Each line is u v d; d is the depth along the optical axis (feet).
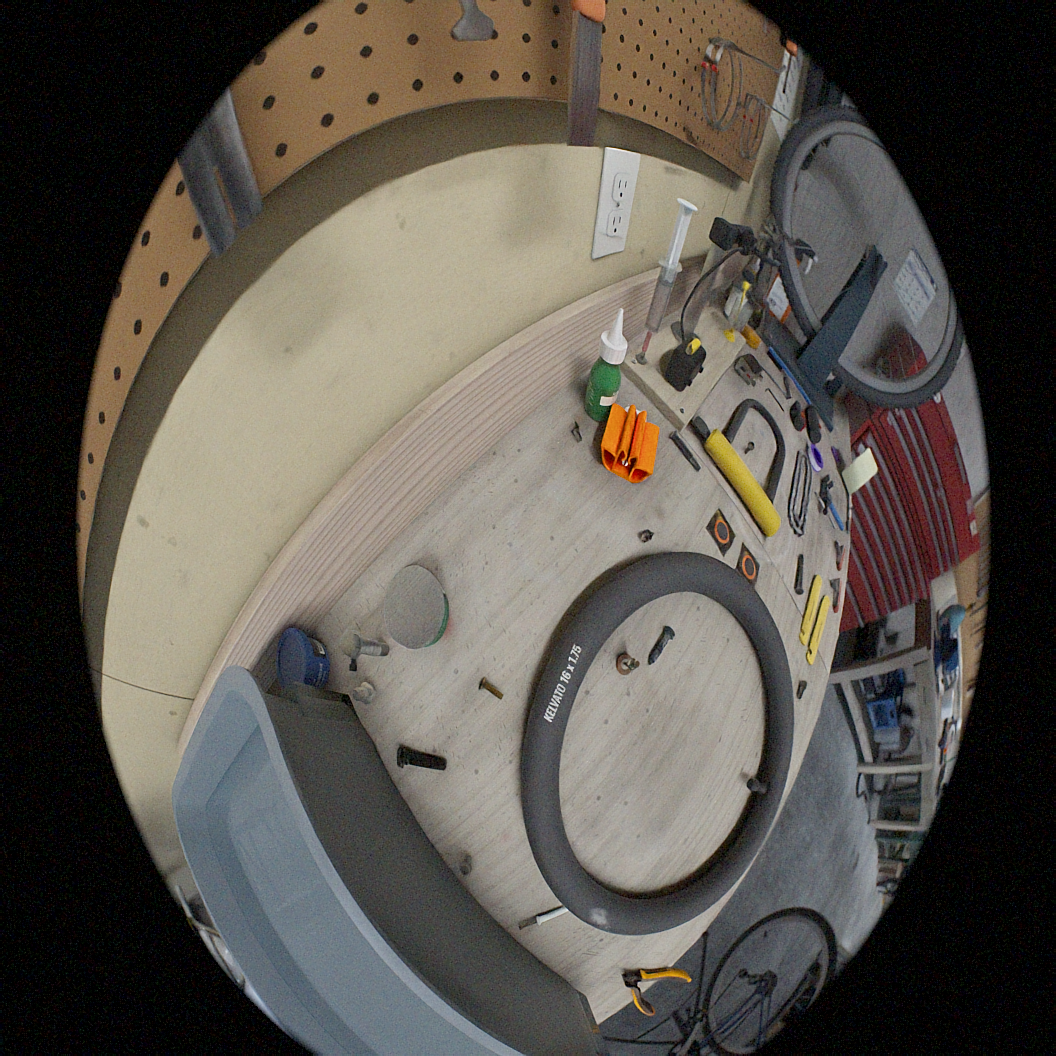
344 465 0.667
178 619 0.283
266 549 0.550
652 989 1.442
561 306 0.926
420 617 0.758
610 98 0.308
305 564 0.648
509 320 0.808
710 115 0.382
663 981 1.491
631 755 0.741
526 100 0.302
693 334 1.314
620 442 0.981
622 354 0.879
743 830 0.561
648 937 0.473
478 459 1.076
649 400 1.212
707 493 1.054
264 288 0.244
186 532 0.273
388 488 0.785
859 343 1.704
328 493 0.655
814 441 1.212
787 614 0.874
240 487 0.399
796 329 2.839
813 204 1.222
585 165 0.522
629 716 0.784
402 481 0.818
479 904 0.545
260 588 0.552
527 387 1.009
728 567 0.832
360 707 0.761
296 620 0.719
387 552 0.945
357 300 0.430
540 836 0.571
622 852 0.625
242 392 0.309
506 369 0.861
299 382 0.425
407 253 0.444
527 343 0.848
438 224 0.444
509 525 0.988
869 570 2.092
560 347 0.987
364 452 0.704
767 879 1.956
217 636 0.455
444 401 0.756
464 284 0.608
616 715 0.786
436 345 0.677
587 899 0.494
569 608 0.898
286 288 0.285
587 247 0.786
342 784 0.453
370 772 0.599
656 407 1.198
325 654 0.782
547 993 0.317
